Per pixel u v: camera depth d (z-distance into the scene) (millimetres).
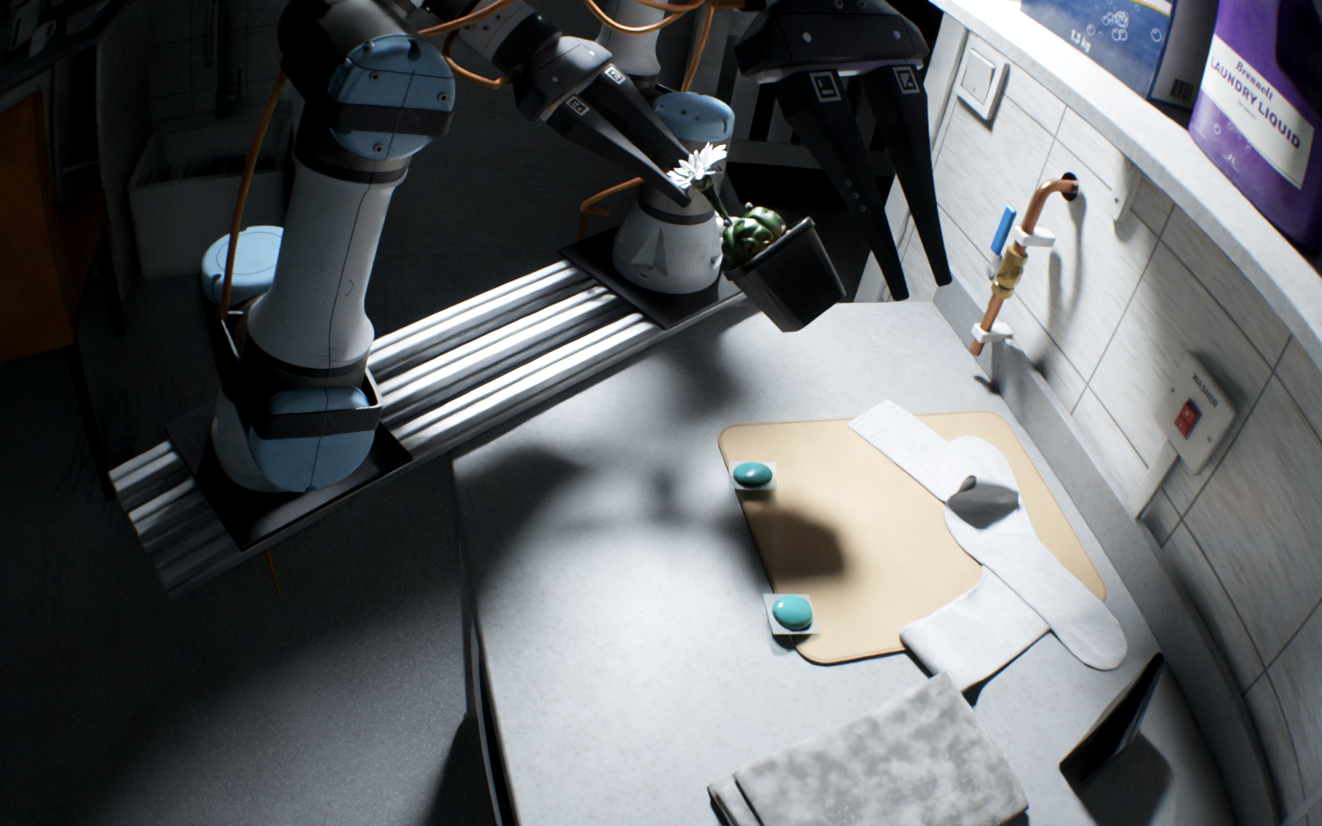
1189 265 768
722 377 1006
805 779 650
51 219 1412
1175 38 585
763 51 468
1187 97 637
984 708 741
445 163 2029
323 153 484
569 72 762
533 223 2207
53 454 1845
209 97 2500
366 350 590
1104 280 896
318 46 474
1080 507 935
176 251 2335
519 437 894
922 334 1129
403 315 2301
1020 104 987
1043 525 911
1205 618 771
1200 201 493
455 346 976
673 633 758
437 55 463
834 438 957
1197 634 757
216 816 1350
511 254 2254
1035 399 1001
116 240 2168
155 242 2288
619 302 1040
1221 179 541
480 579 766
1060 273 966
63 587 1597
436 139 1979
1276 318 659
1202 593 777
